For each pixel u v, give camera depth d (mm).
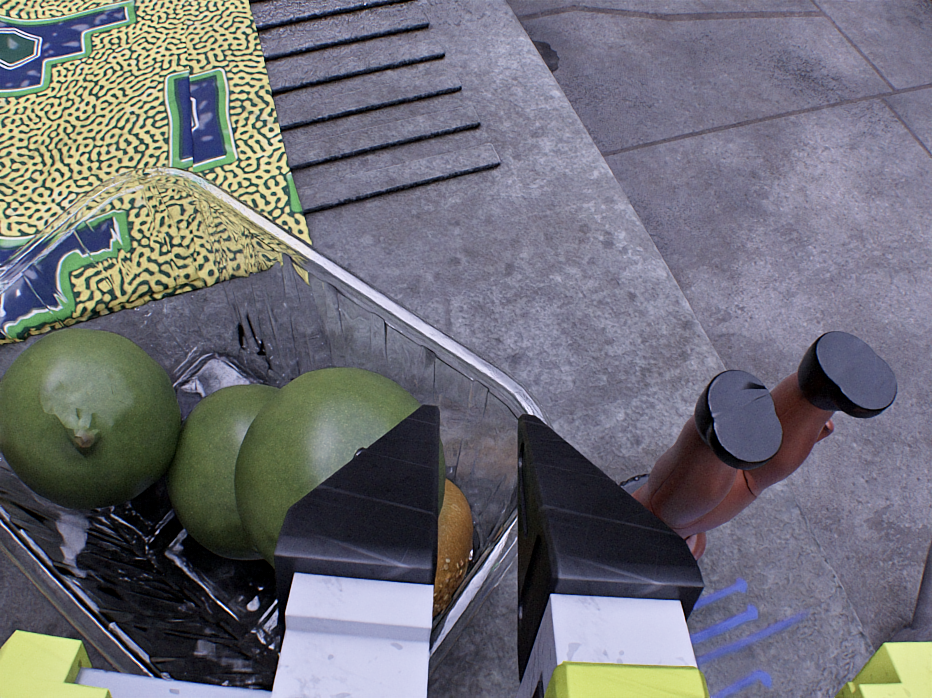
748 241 1309
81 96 400
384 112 406
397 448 148
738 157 1417
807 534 292
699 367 330
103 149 379
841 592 280
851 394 152
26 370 212
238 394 256
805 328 1218
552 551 120
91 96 400
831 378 153
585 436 311
